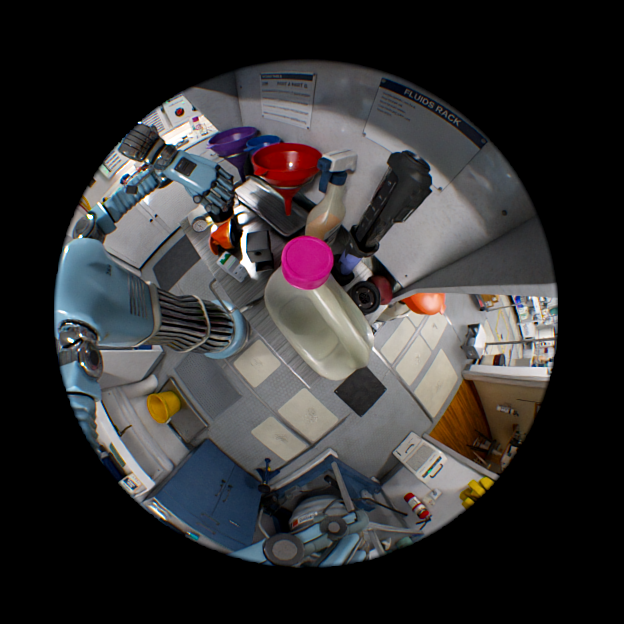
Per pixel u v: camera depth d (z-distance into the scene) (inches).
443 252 8.55
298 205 17.54
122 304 9.80
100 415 11.39
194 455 29.92
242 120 9.74
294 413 47.87
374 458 45.90
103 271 7.33
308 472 39.96
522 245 2.31
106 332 7.47
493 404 41.28
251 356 50.14
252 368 49.48
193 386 46.10
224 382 47.73
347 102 4.36
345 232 16.11
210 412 45.03
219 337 33.40
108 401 20.63
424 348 55.56
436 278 9.29
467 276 5.71
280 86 4.49
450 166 4.05
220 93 4.88
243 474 37.53
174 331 19.77
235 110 7.94
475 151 2.27
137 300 12.51
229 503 22.42
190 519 10.46
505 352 61.77
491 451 30.57
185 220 17.07
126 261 40.17
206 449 35.89
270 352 50.92
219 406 45.89
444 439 48.36
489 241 4.92
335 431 47.60
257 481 38.49
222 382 47.49
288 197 12.79
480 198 3.90
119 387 28.24
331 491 41.61
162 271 52.09
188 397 45.02
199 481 22.99
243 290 16.00
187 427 42.04
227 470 34.36
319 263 4.83
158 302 16.47
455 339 57.97
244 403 47.09
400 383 52.37
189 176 7.55
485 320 62.85
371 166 7.94
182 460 30.80
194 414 43.62
